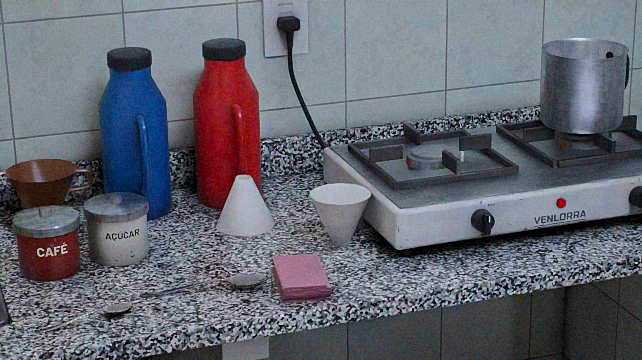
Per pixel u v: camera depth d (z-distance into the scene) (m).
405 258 2.086
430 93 2.523
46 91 2.280
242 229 2.182
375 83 2.479
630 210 2.179
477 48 2.526
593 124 2.248
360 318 1.945
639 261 2.079
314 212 2.277
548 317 2.780
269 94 2.416
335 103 2.465
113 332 1.857
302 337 2.601
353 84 2.465
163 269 2.059
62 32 2.257
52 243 2.002
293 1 2.369
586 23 2.587
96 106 2.317
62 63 2.274
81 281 2.021
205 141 2.262
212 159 2.266
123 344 1.833
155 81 2.338
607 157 2.229
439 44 2.497
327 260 2.083
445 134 2.355
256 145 2.287
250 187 2.189
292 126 2.451
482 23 2.513
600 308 2.643
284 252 2.115
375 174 2.189
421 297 1.968
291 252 2.115
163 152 2.235
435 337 2.703
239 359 1.935
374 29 2.444
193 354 2.114
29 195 2.165
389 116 2.510
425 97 2.523
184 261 2.087
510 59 2.557
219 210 2.292
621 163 2.223
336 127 2.481
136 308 1.929
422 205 2.059
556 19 2.562
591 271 2.055
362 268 2.052
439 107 2.539
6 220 2.262
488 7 2.506
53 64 2.269
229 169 2.268
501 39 2.537
